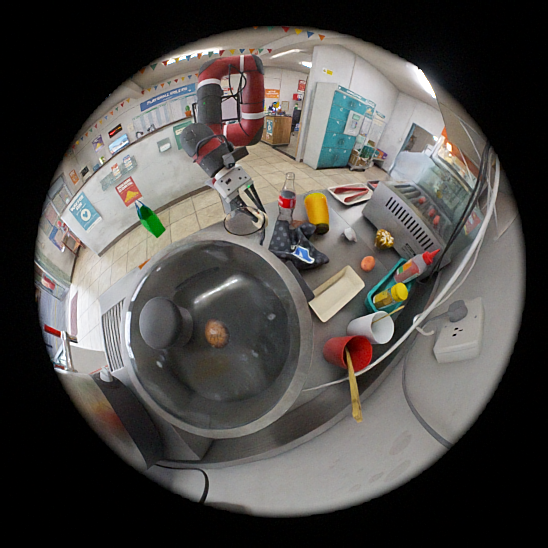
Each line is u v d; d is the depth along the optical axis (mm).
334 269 399
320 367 282
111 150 1155
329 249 429
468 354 55
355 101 1084
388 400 131
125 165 740
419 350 177
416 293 356
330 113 1301
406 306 348
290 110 3510
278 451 114
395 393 134
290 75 1910
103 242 1136
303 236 390
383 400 139
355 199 580
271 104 3033
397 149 2344
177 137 913
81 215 546
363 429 105
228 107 381
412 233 352
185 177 1498
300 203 518
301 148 2211
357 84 894
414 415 62
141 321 77
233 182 330
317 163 2234
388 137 2304
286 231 402
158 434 82
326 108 1268
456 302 120
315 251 412
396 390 138
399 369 181
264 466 88
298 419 187
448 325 124
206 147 243
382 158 2803
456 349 78
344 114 1344
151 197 1367
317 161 2200
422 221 301
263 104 347
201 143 230
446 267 315
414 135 2516
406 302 367
